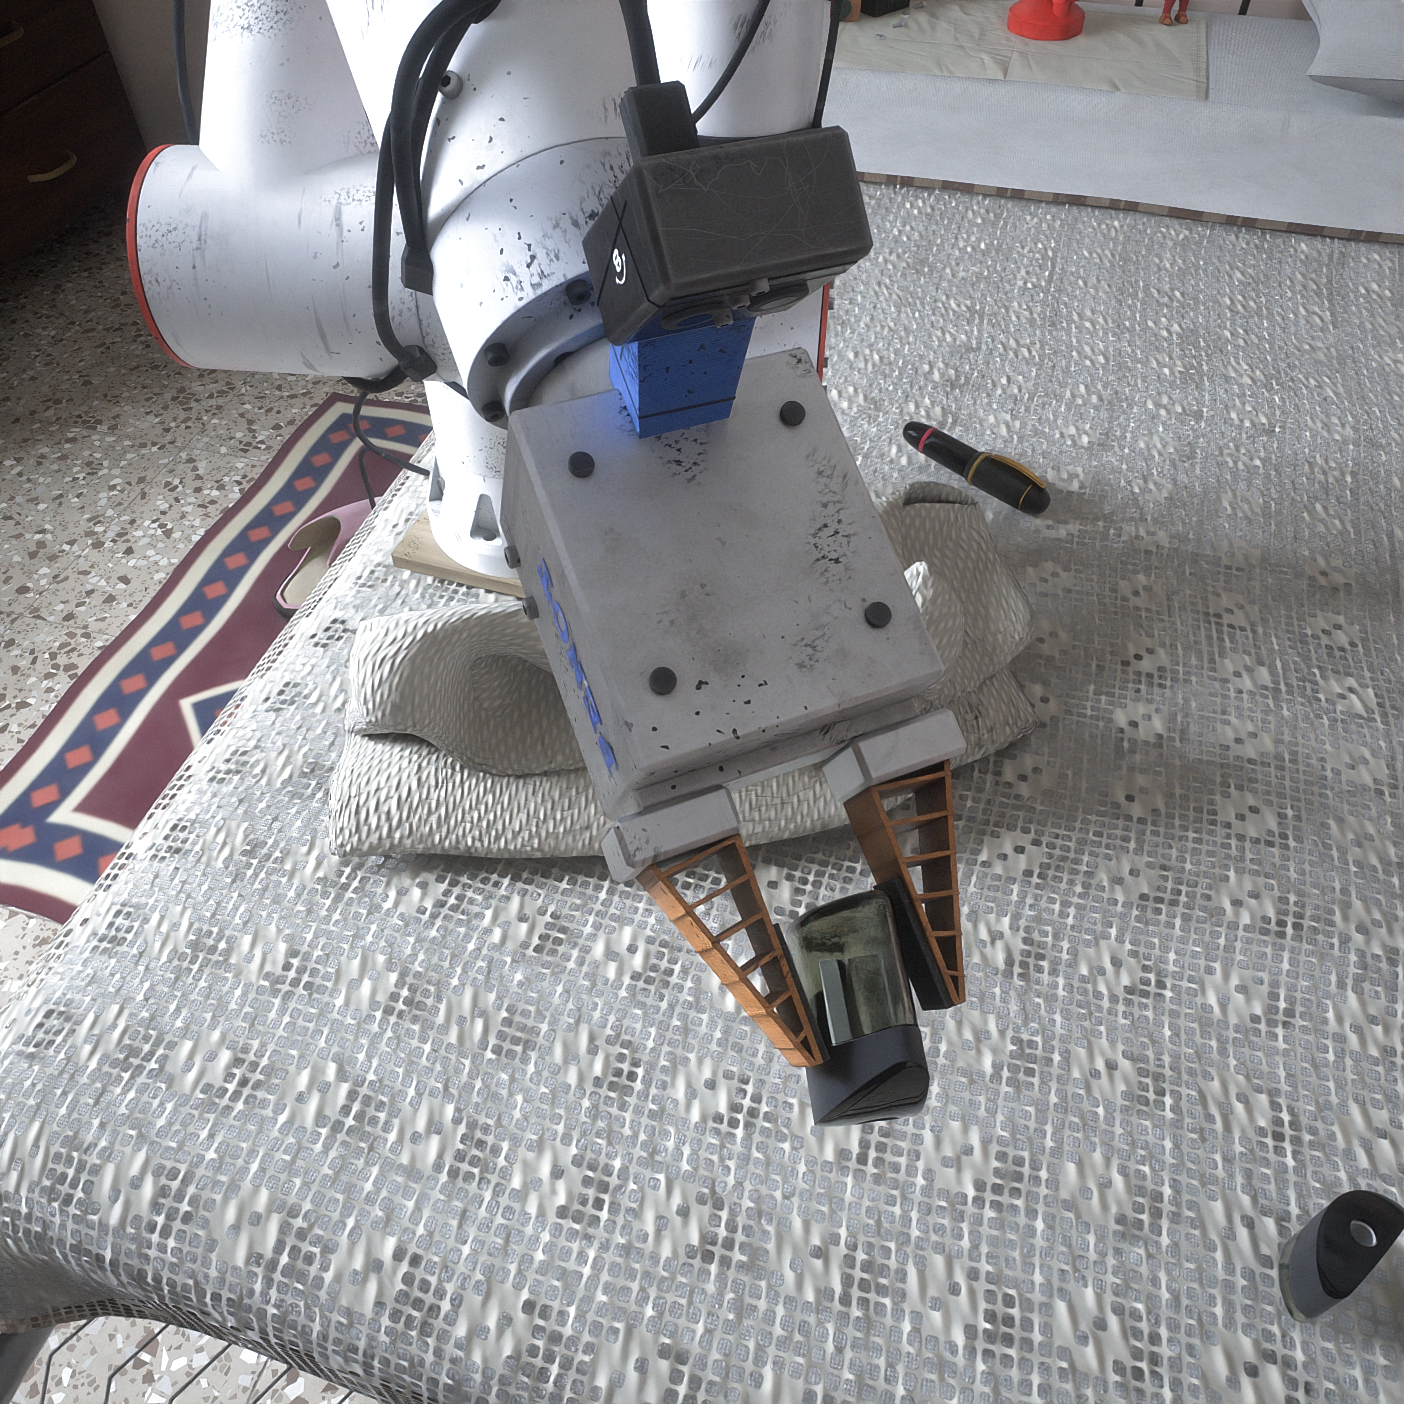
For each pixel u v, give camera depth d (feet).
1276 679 2.449
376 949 2.005
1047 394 3.119
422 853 2.146
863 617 0.865
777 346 2.132
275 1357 1.916
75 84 6.790
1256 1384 1.561
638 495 0.856
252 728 2.388
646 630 0.827
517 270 0.885
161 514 5.636
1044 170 3.927
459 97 0.915
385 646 1.967
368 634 1.993
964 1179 1.740
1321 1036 1.915
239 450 5.977
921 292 3.530
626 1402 1.584
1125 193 3.801
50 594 5.261
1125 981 1.962
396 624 1.993
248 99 1.292
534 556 0.922
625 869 0.849
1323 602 2.604
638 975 2.003
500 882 2.132
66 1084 1.846
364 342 1.336
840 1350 1.586
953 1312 1.618
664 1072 1.886
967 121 4.195
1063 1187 1.731
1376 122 4.050
